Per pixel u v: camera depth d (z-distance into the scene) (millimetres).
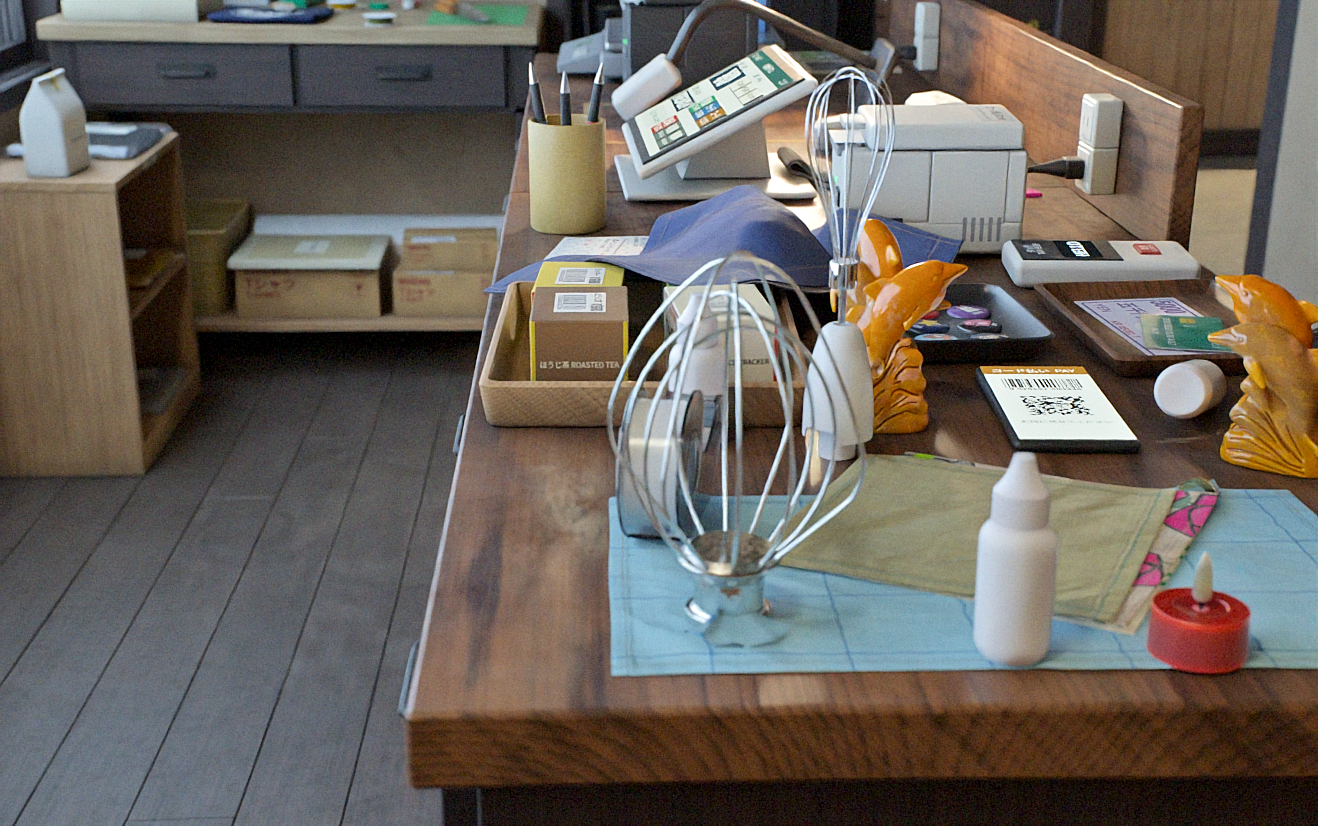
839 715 727
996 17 2059
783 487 965
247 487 3421
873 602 820
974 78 2162
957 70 2260
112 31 3766
